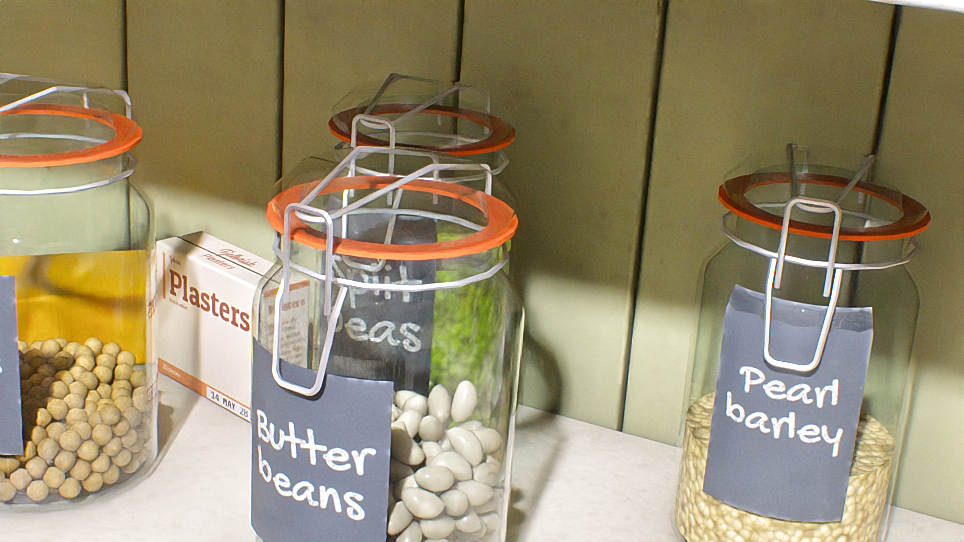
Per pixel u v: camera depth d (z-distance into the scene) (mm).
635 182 680
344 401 503
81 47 804
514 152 704
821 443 565
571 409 730
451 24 699
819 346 546
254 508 549
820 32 622
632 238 689
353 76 732
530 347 730
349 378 500
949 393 642
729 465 581
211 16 760
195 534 603
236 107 769
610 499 653
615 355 710
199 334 712
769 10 629
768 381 561
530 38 683
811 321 549
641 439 711
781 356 556
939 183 618
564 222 702
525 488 657
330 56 735
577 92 680
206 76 772
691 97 656
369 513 517
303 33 738
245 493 637
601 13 664
